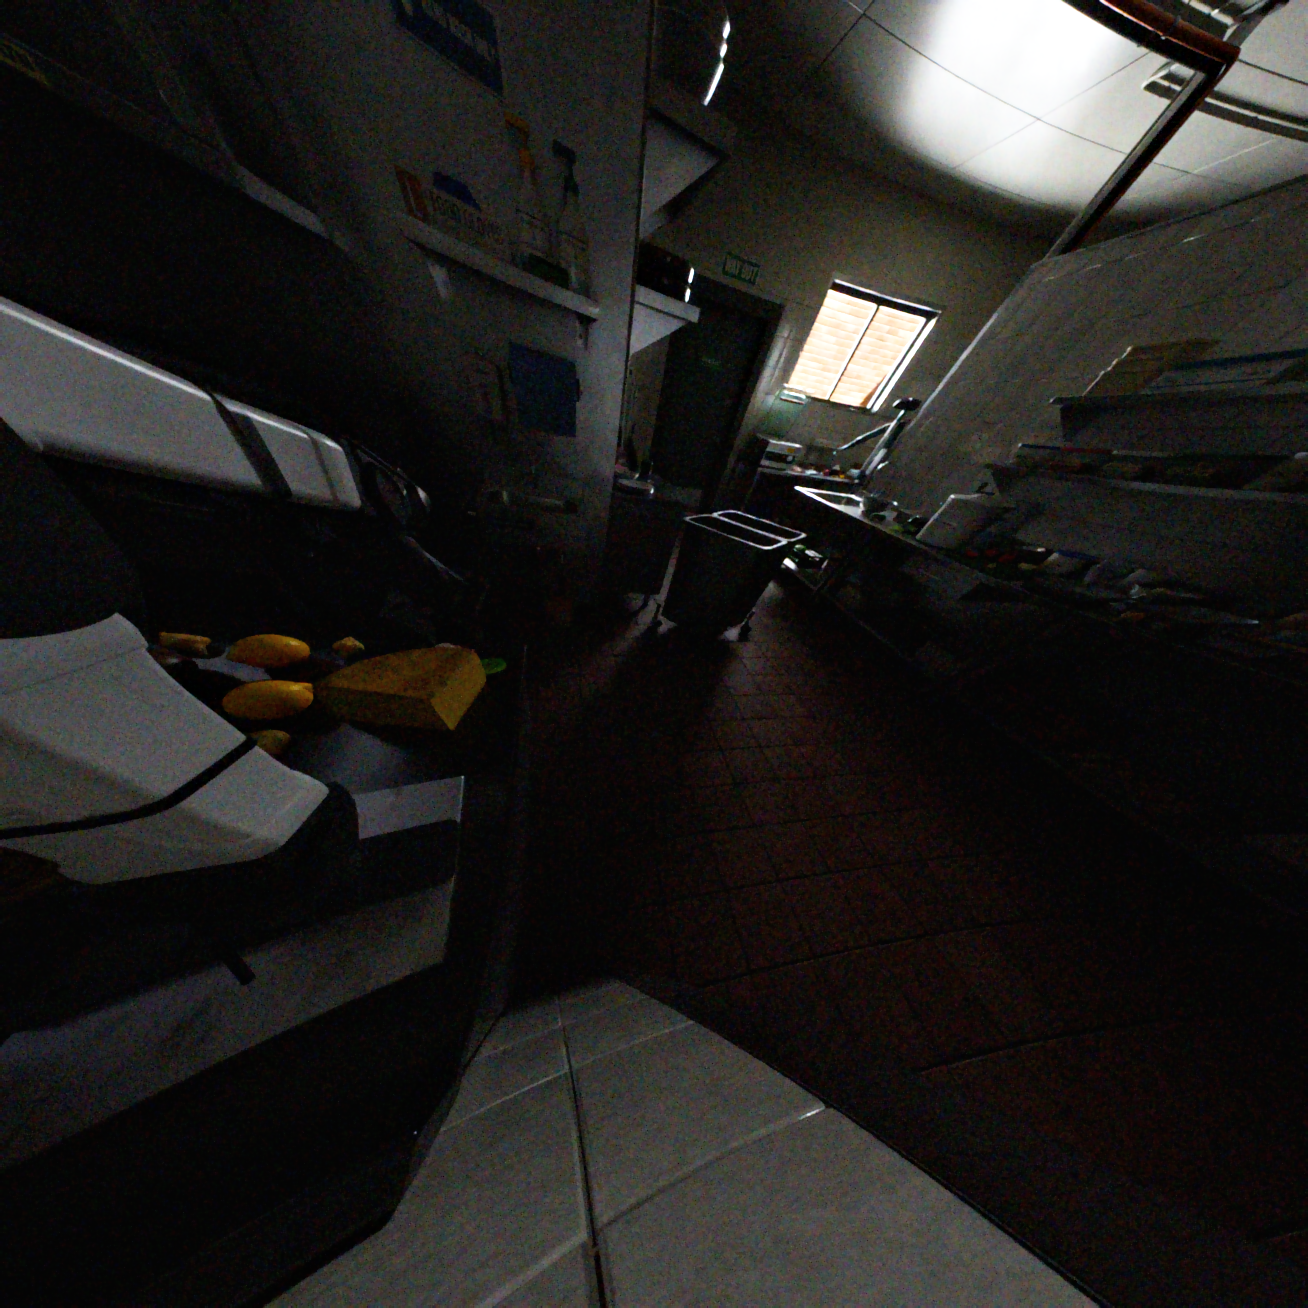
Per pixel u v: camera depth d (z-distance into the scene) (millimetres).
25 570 127
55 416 152
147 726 174
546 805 1266
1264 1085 1153
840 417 4332
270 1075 280
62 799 167
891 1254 123
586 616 2333
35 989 287
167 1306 193
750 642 2453
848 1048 221
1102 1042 1117
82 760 160
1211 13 2212
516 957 739
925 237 3498
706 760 1555
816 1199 140
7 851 348
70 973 291
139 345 876
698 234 3201
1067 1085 1037
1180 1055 1146
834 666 2397
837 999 1026
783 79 2742
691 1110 199
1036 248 3730
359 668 438
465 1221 183
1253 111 2629
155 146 834
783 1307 118
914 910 1238
